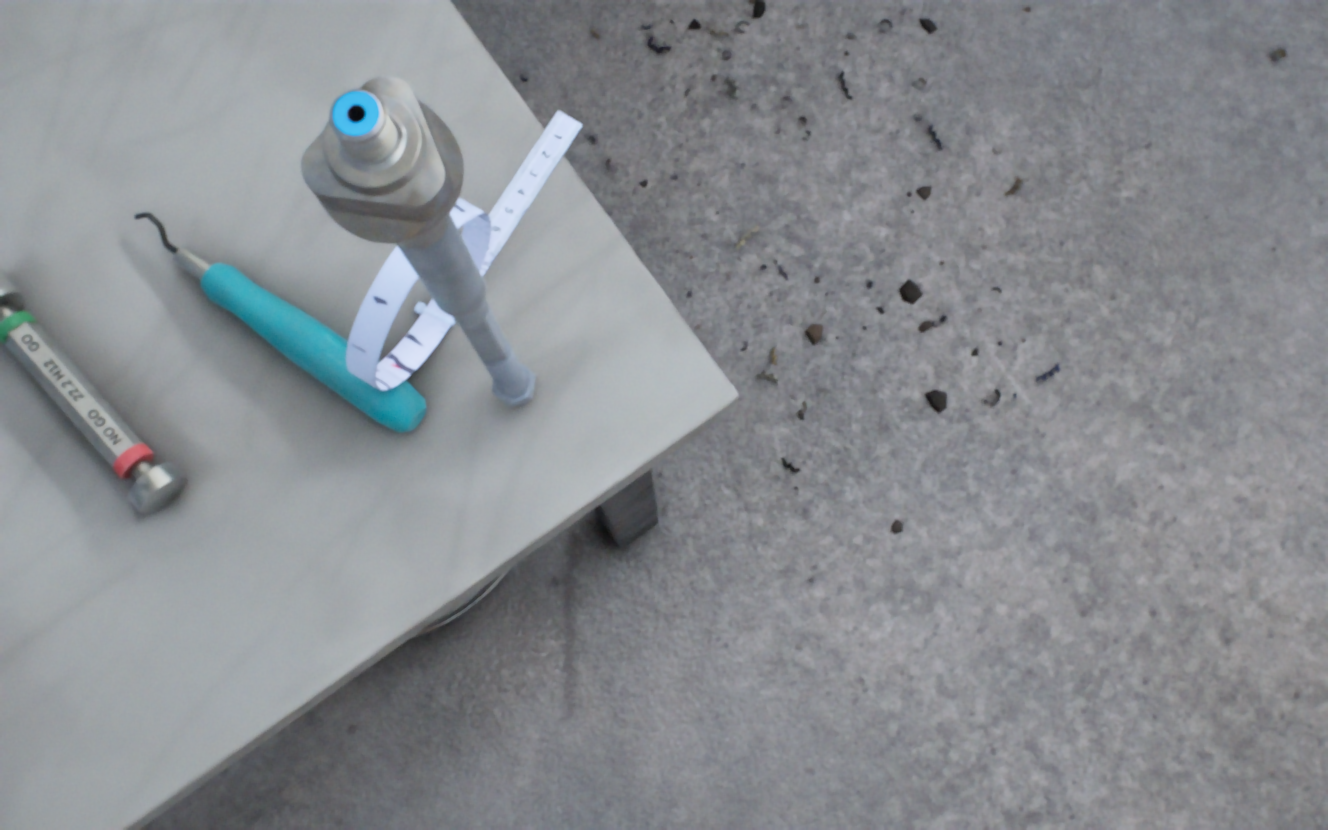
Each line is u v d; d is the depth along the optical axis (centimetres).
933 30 124.0
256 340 58.8
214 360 58.6
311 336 57.0
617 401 58.4
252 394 58.4
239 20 61.7
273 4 61.8
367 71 61.2
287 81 61.1
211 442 58.0
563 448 58.0
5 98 60.9
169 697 55.9
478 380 58.5
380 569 57.0
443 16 61.7
